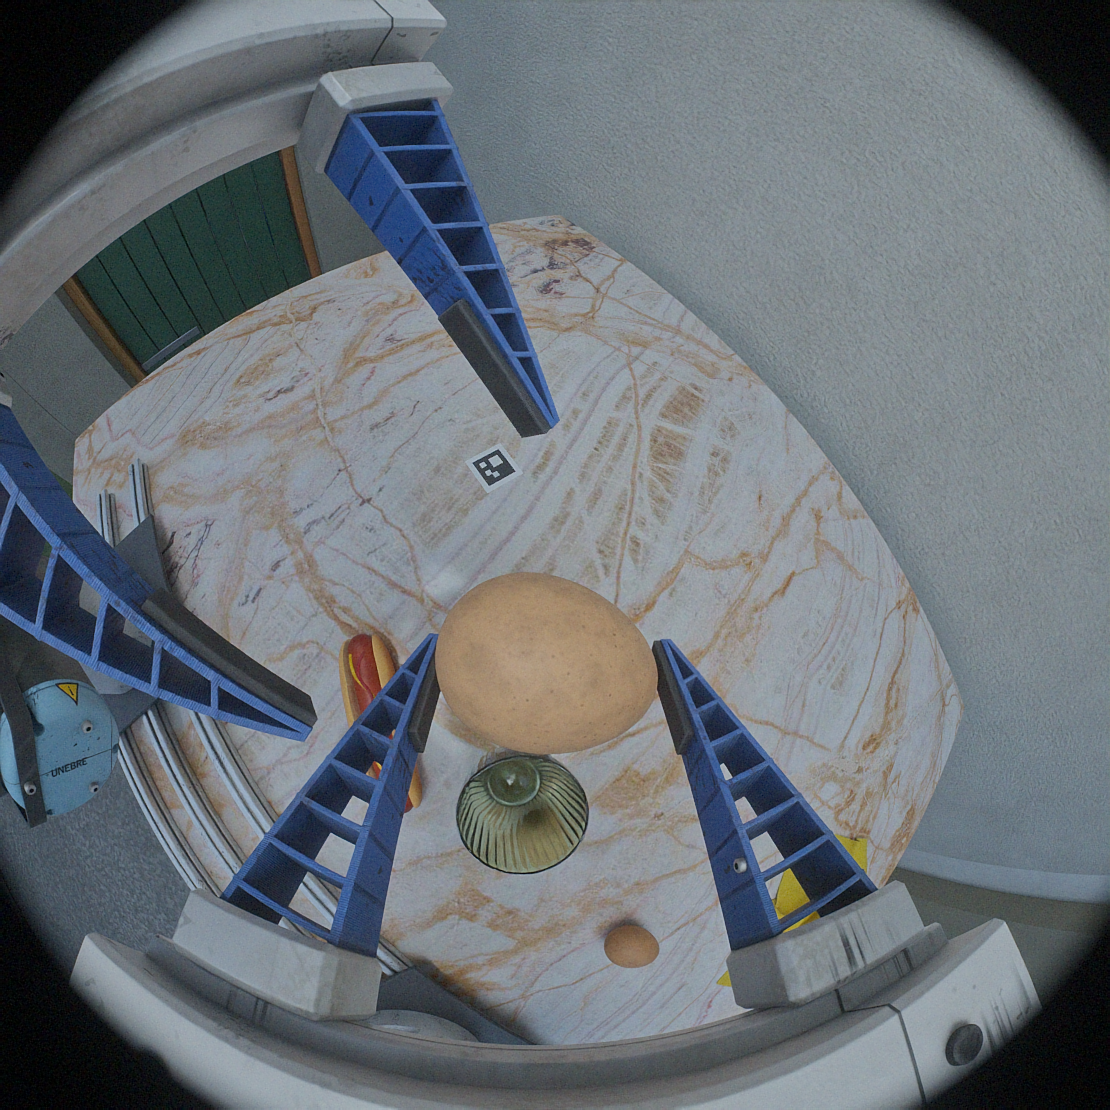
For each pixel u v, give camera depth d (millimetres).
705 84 252
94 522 229
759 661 357
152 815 155
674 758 307
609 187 502
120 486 252
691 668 88
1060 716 246
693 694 86
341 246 1032
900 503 452
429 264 54
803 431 500
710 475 421
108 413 266
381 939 189
